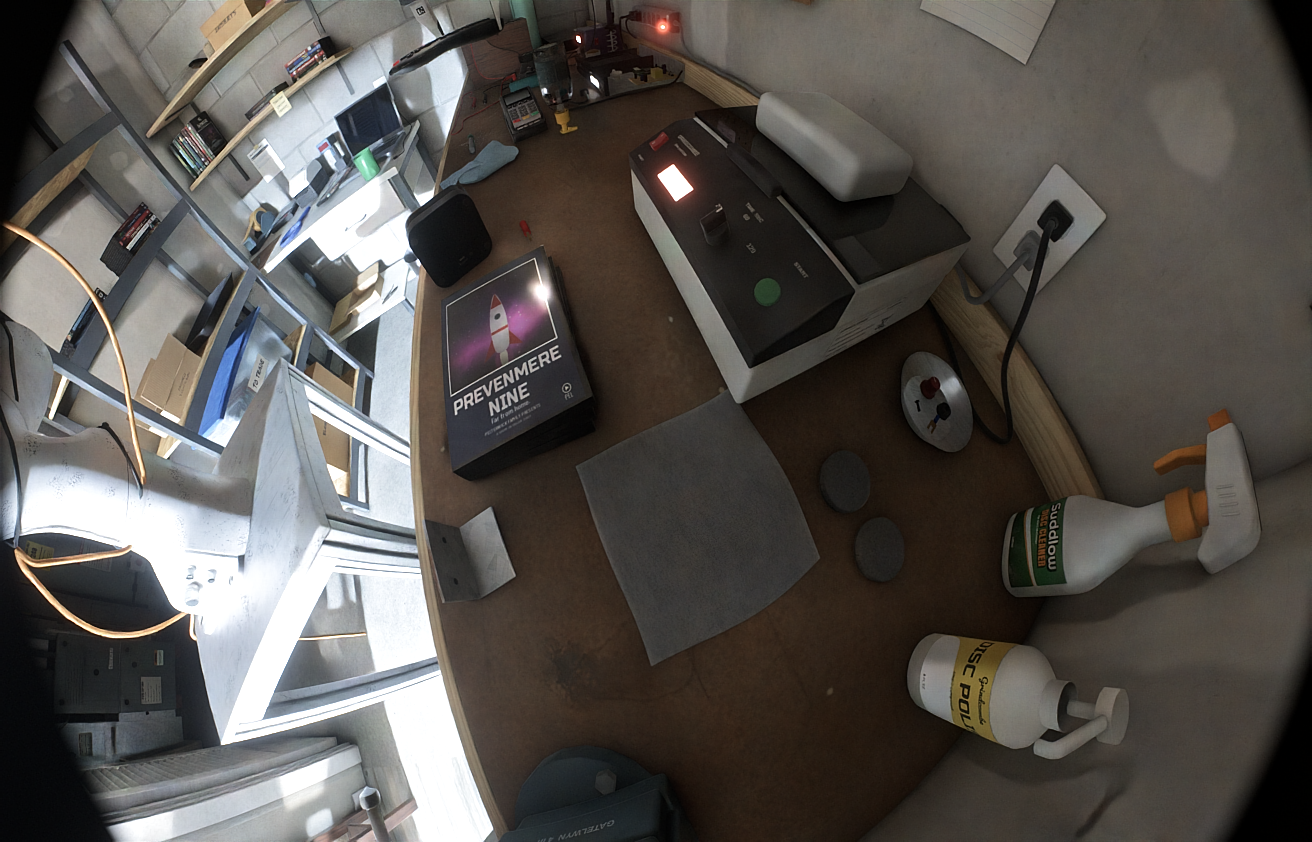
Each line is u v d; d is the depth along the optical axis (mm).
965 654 132
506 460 245
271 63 449
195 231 419
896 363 300
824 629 198
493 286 295
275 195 793
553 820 114
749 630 202
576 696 180
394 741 635
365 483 1091
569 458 261
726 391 286
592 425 261
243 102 443
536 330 268
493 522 232
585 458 261
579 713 174
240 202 653
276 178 753
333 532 226
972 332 290
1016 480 234
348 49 631
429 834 484
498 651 190
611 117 569
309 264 1142
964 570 204
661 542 231
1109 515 106
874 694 170
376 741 616
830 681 180
